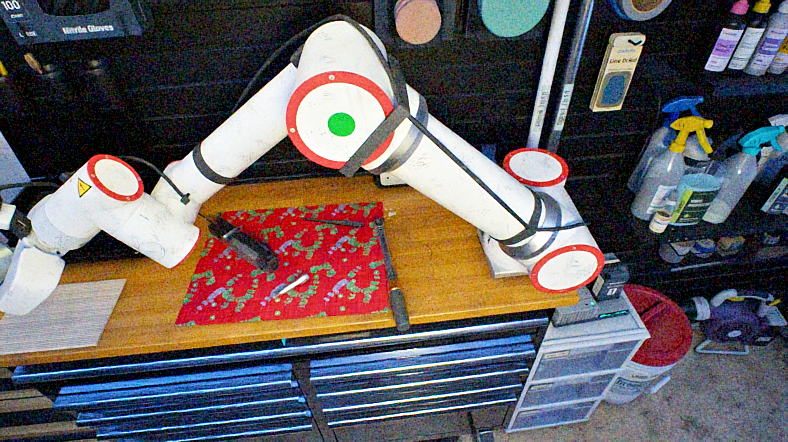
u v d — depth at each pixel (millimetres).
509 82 1013
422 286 841
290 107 419
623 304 1154
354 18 869
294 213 1006
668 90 1081
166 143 1027
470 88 1011
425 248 917
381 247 900
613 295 1150
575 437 1494
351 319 786
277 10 840
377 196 1052
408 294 827
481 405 1148
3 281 617
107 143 894
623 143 1185
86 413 964
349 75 402
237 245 876
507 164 755
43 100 901
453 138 520
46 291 574
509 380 1104
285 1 843
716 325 1609
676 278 1706
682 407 1561
